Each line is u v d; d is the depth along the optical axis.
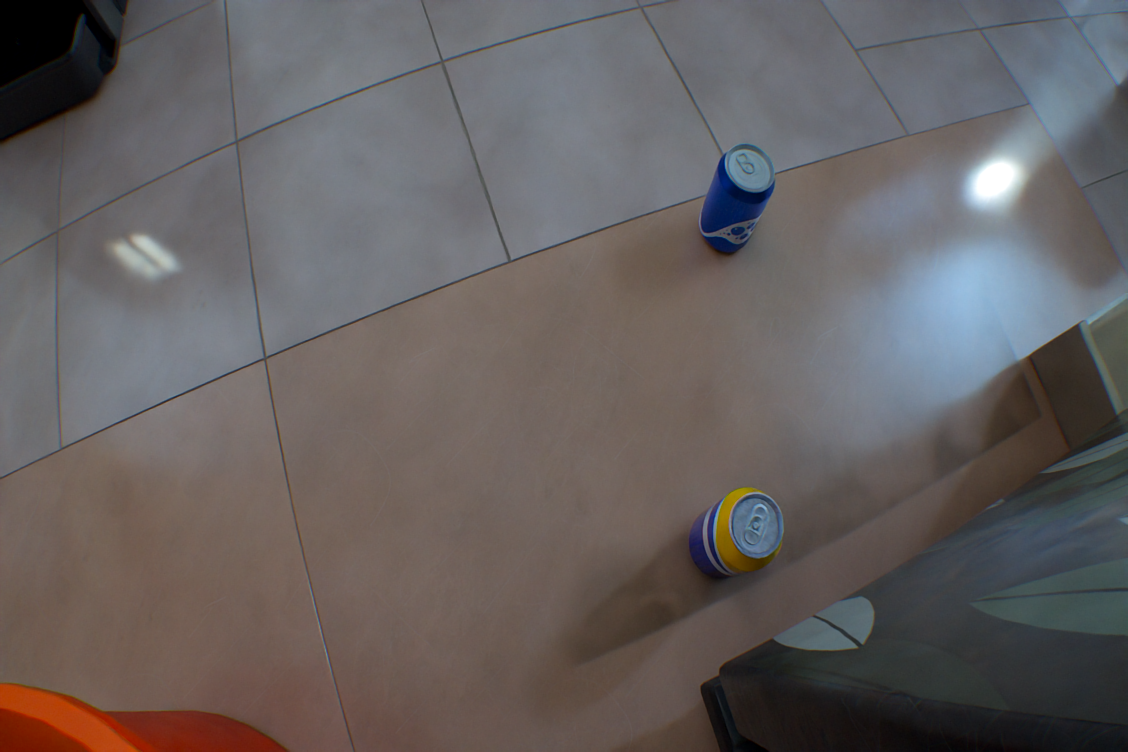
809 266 0.710
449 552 0.617
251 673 0.578
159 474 0.636
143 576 0.603
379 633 0.593
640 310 0.692
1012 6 0.879
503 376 0.670
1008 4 0.879
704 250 0.714
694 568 0.612
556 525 0.625
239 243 0.719
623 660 0.587
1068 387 0.624
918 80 0.807
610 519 0.627
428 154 0.752
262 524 0.622
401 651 0.589
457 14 0.826
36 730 0.314
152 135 0.774
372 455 0.645
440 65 0.796
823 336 0.684
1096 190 0.763
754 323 0.688
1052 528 0.294
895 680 0.226
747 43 0.814
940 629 0.254
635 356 0.676
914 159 0.762
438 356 0.676
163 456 0.642
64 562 0.604
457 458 0.644
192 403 0.660
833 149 0.762
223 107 0.784
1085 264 0.723
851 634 0.336
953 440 0.649
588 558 0.616
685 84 0.789
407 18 0.825
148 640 0.584
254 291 0.702
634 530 0.624
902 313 0.694
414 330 0.685
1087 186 0.767
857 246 0.720
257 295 0.698
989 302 0.701
